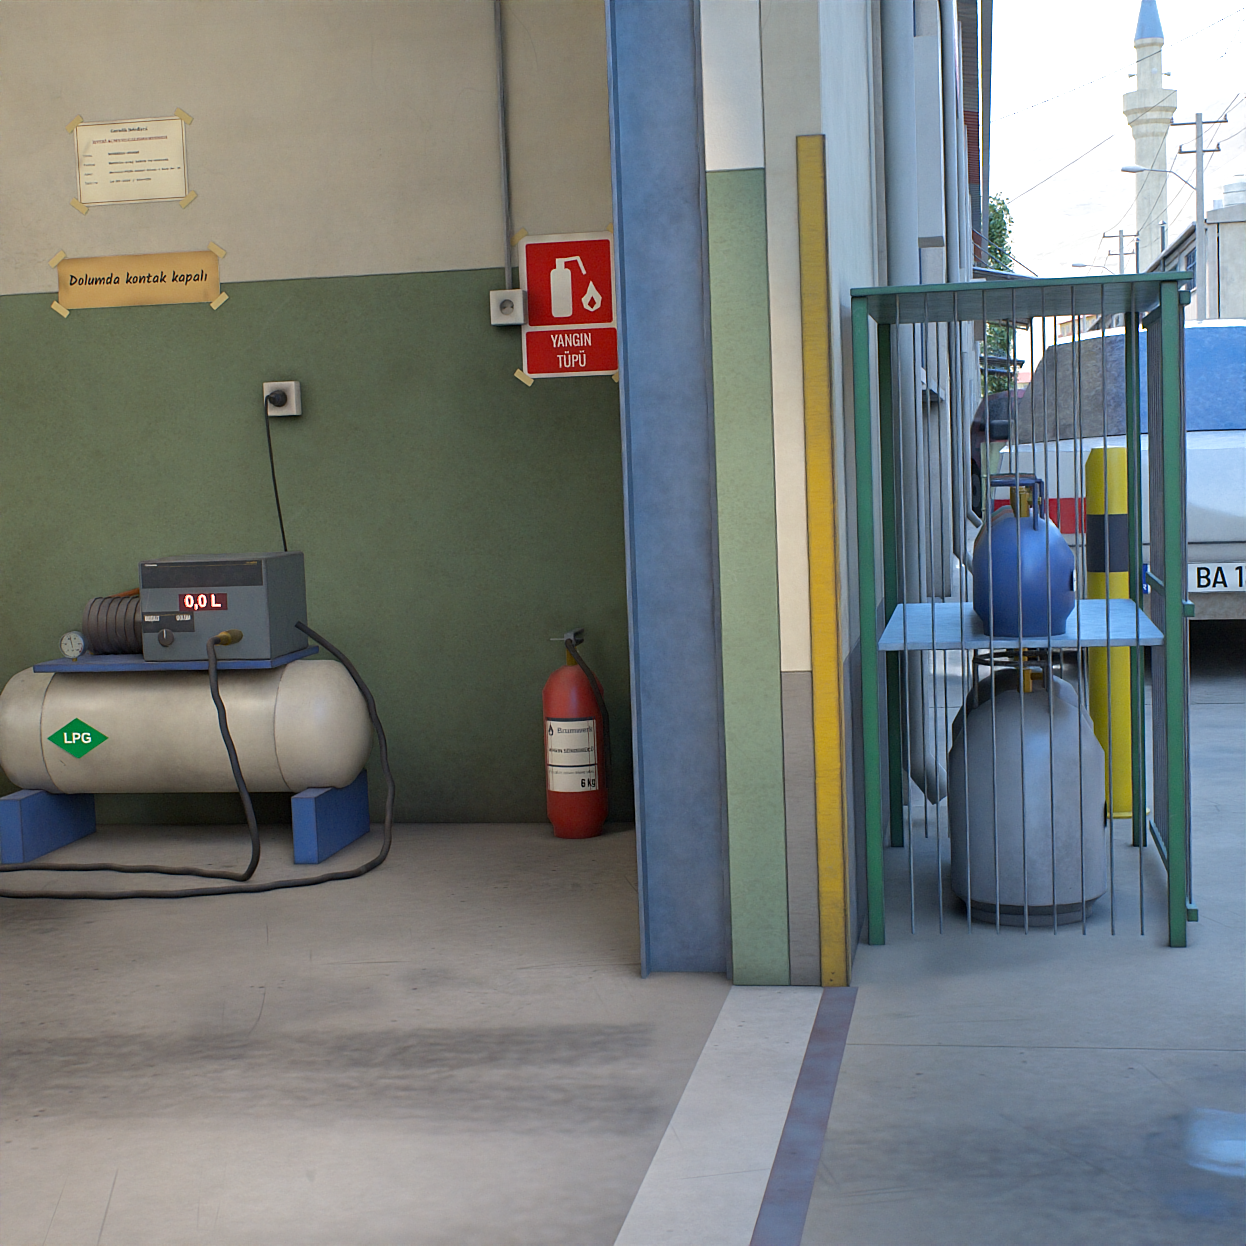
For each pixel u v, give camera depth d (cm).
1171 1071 291.8
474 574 503.1
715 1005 335.3
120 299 512.4
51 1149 276.6
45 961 382.6
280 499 510.2
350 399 504.4
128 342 513.3
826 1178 254.5
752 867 344.5
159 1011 344.5
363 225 499.6
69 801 501.9
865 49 462.9
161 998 352.8
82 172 510.9
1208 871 421.9
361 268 500.7
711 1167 260.2
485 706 505.8
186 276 508.7
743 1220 242.0
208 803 521.5
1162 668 414.9
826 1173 256.3
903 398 474.5
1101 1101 279.9
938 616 418.3
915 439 451.1
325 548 509.3
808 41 329.7
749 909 345.3
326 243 501.7
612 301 490.2
